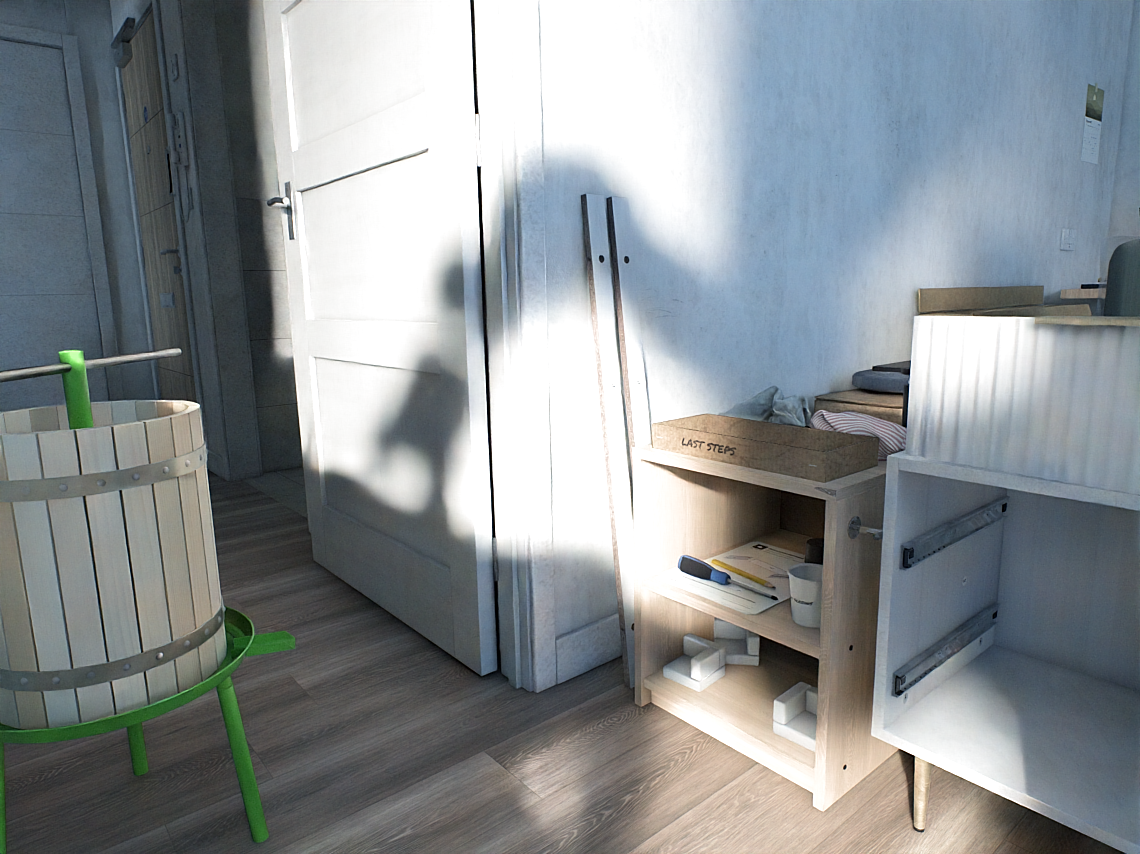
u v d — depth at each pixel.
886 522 0.980
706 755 1.244
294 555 2.257
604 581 1.548
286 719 1.376
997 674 1.164
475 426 1.416
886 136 2.046
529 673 1.445
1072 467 0.814
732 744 1.261
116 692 0.908
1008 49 2.473
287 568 2.149
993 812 1.095
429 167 1.399
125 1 3.545
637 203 1.474
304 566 2.162
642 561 1.344
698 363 1.654
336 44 1.663
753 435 1.310
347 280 1.782
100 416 1.085
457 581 1.527
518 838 1.063
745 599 1.242
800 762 1.131
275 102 1.951
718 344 1.691
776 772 1.196
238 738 1.038
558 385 1.402
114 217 3.938
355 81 1.616
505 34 1.243
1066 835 1.047
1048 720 1.039
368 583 1.892
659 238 1.526
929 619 1.080
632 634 1.456
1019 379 0.846
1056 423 0.821
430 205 1.441
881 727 1.025
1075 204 3.063
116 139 3.901
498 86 1.269
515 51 1.238
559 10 1.297
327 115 1.748
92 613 0.883
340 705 1.420
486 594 1.483
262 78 3.141
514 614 1.438
